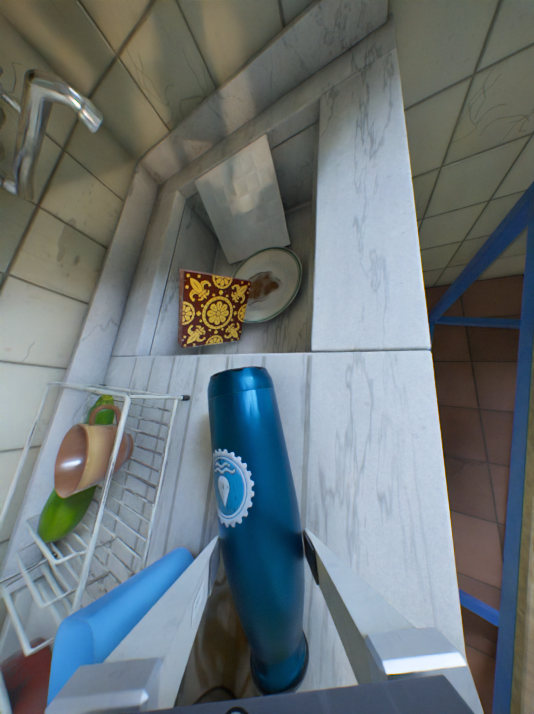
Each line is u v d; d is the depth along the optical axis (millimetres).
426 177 481
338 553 157
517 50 304
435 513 138
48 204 358
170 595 93
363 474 163
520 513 228
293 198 477
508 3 270
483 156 432
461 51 309
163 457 243
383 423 165
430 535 136
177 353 472
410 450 152
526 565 208
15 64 325
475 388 757
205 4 291
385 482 155
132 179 480
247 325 480
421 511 141
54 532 241
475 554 657
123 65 355
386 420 164
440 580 129
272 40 310
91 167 418
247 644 171
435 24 289
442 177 478
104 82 377
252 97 365
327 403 190
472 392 758
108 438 238
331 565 109
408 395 162
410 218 197
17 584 305
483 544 654
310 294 263
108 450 232
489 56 311
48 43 338
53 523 240
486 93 347
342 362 193
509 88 340
